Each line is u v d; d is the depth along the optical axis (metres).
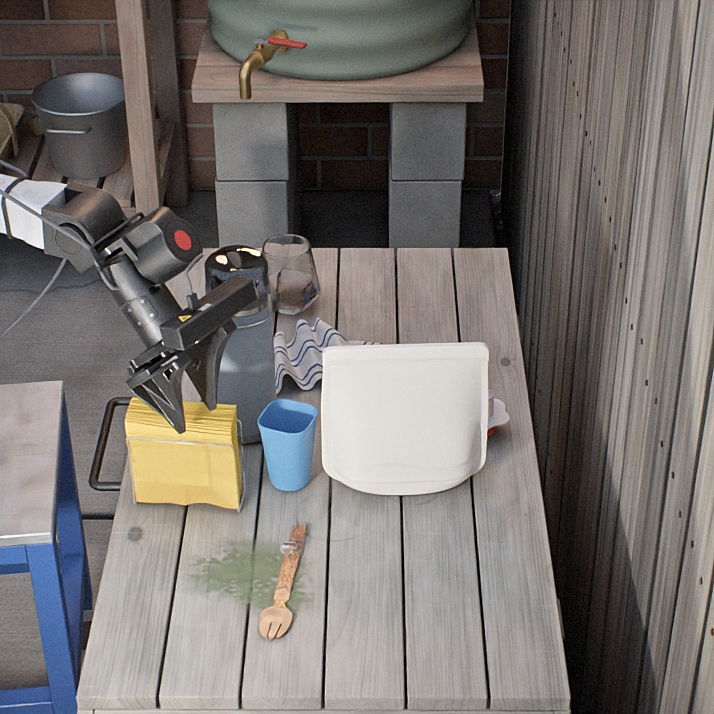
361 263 2.327
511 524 1.830
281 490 1.885
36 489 1.974
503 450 1.947
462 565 1.771
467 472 1.868
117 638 1.678
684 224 1.505
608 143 2.004
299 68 2.862
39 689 2.089
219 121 2.920
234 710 1.619
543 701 1.606
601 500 2.072
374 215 3.579
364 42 2.820
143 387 1.735
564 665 1.641
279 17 2.823
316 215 3.581
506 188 3.503
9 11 3.435
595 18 2.130
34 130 3.388
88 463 2.823
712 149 1.382
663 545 1.626
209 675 1.632
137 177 3.109
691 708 1.492
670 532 1.586
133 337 3.165
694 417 1.462
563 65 2.465
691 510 1.479
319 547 1.798
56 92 3.266
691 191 1.473
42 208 1.664
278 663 1.646
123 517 1.845
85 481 2.780
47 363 3.089
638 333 1.786
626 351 1.852
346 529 1.824
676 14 1.540
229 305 1.661
